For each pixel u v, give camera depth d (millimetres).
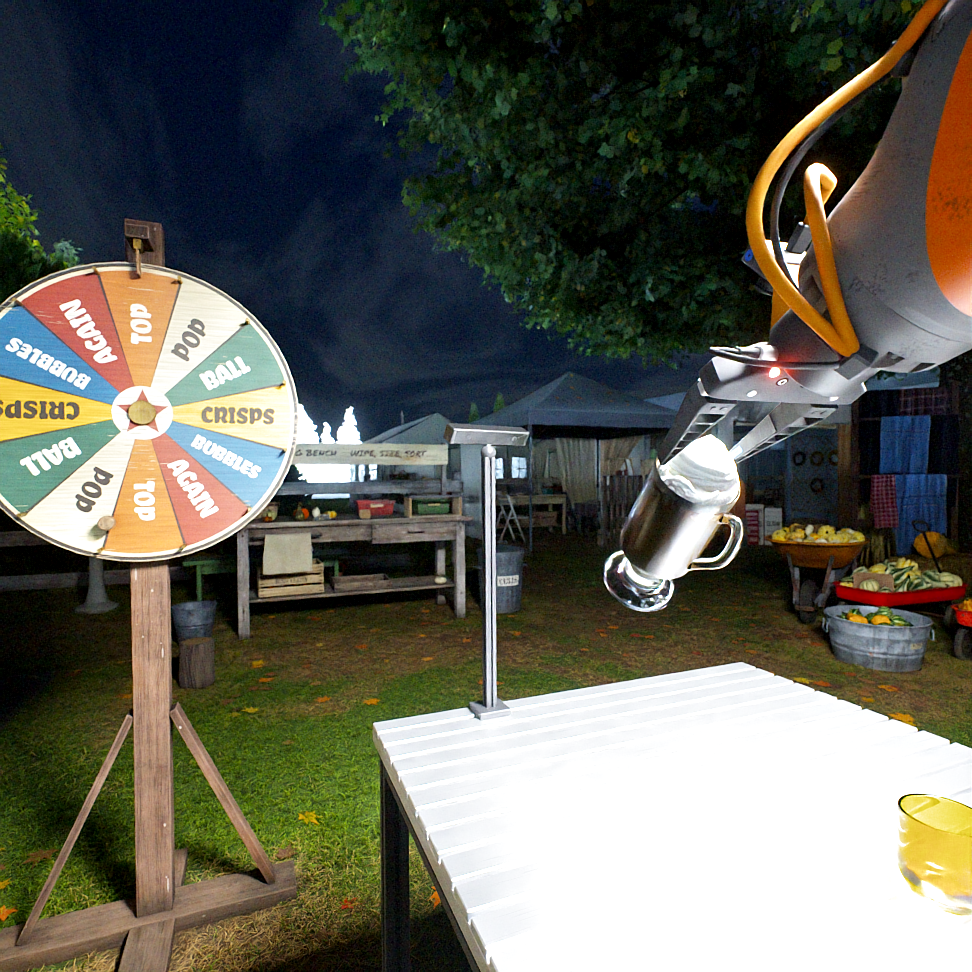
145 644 1468
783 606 5021
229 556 5303
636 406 9453
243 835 1564
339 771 2265
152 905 1482
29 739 2546
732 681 1215
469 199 7389
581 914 574
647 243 7643
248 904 1538
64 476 1360
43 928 1440
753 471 22002
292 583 4366
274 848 1798
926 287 267
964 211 238
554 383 10149
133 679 1460
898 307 280
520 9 5207
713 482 456
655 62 5584
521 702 1109
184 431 1450
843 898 593
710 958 521
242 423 1499
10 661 3633
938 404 6220
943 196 243
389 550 8851
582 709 1078
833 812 743
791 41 4268
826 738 951
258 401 1512
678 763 872
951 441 6052
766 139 5861
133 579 1456
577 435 12017
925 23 264
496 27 5249
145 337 1416
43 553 6622
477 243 8960
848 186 6107
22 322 1326
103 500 1389
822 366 311
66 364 1358
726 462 460
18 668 3496
